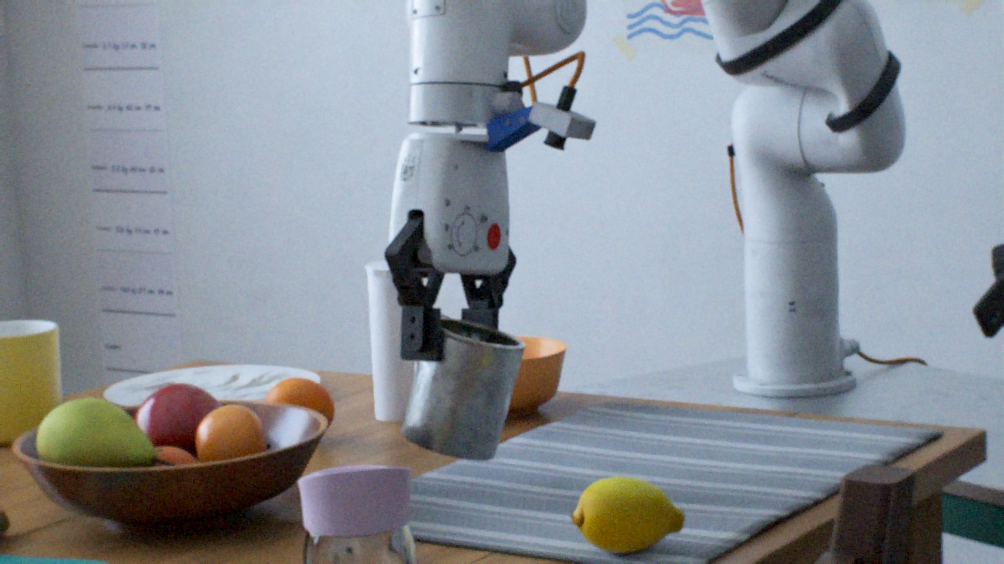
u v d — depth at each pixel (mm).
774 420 1802
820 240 2147
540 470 1667
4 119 3958
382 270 1855
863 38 2032
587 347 3359
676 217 3236
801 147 2118
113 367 3929
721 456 1689
